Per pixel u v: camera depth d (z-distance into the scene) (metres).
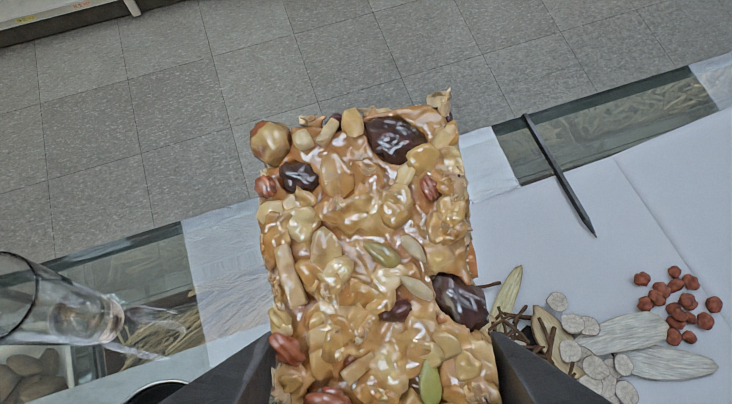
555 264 0.445
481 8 1.754
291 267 0.122
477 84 1.634
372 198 0.124
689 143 0.487
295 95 1.632
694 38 1.685
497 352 0.123
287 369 0.121
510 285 0.430
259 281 0.613
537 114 1.586
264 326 0.442
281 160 0.134
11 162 1.560
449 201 0.120
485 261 0.447
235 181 1.519
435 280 0.123
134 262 1.429
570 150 1.535
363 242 0.123
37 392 0.560
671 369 0.406
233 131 1.586
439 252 0.120
